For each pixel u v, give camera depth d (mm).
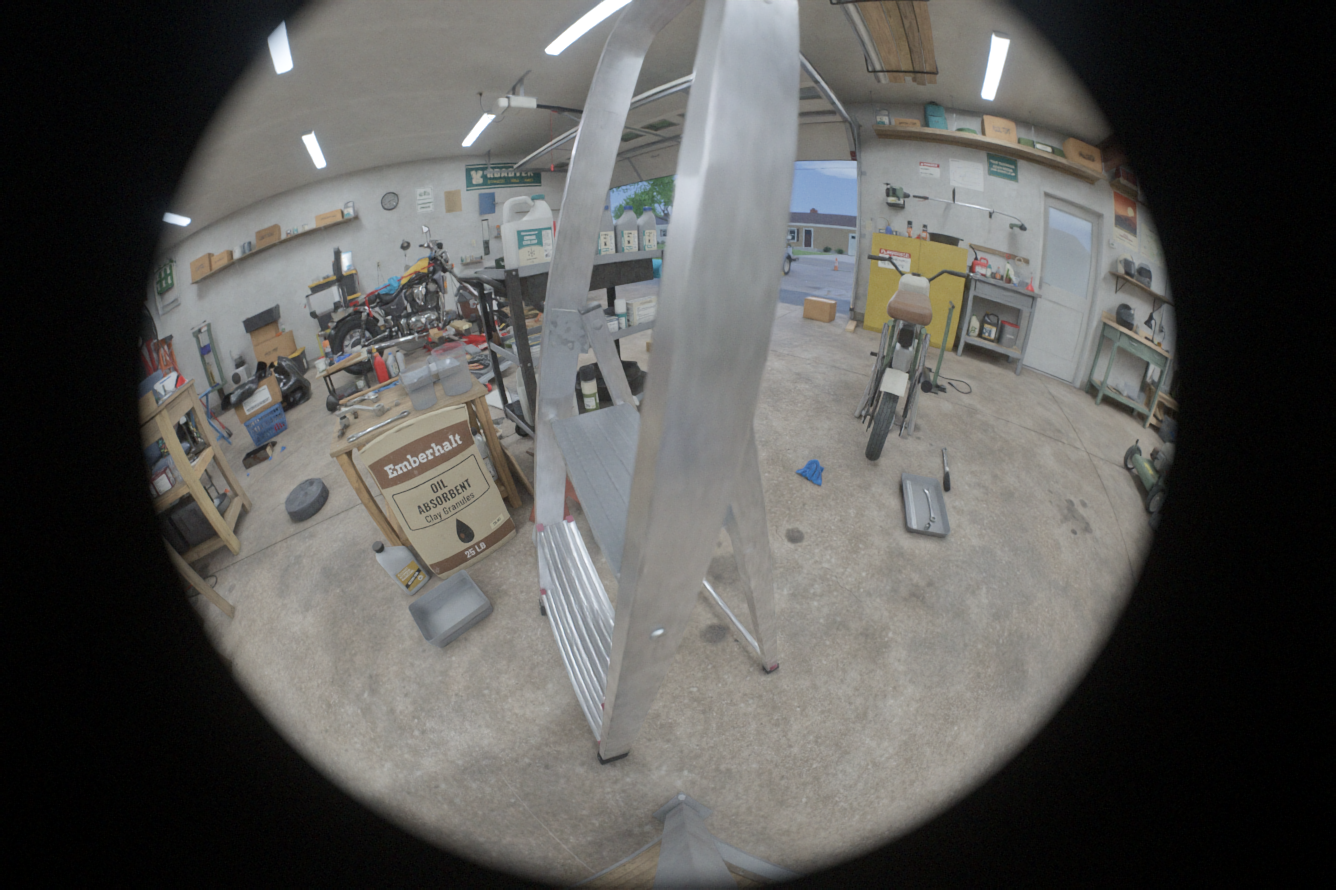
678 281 133
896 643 542
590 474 359
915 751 228
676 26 1546
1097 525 425
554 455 534
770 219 139
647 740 427
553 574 491
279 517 799
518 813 195
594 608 433
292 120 926
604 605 438
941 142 2005
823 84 1737
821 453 1384
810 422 1629
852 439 1455
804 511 1081
